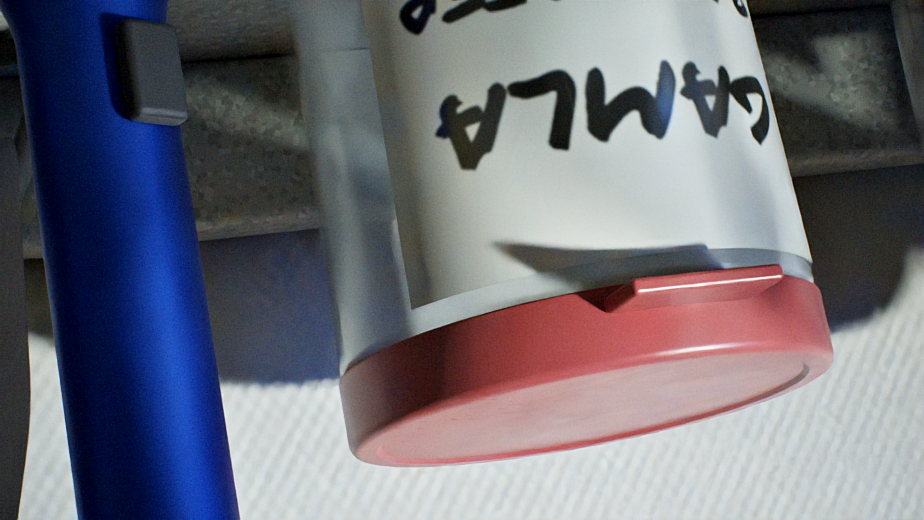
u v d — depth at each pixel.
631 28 0.342
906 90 0.492
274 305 0.452
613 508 0.459
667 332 0.327
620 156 0.334
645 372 0.338
